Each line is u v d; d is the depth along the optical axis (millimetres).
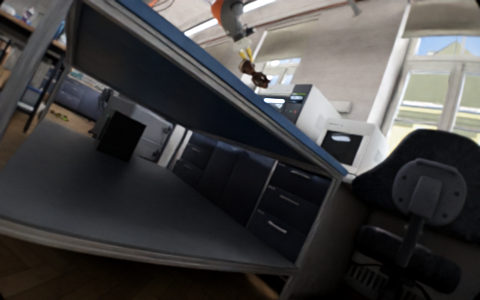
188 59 599
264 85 1268
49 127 1540
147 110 2836
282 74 3628
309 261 1329
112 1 468
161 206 1090
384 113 2270
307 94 1835
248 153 1960
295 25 3468
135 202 965
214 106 1036
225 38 4994
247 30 1314
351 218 1539
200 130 2374
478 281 1075
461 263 1201
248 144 1728
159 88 1219
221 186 2038
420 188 696
